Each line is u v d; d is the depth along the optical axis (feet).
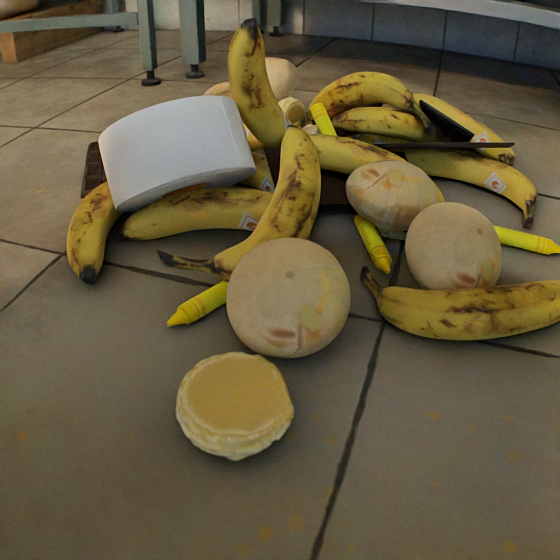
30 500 0.881
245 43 1.405
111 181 1.496
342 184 1.750
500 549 0.803
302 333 1.123
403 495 0.910
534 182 2.038
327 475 0.952
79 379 1.146
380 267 1.471
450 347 1.238
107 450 0.990
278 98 2.084
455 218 1.293
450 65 3.811
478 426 1.037
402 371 1.175
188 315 1.276
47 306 1.360
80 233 1.452
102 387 1.129
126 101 2.893
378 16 4.360
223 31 4.862
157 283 1.448
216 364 1.082
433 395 1.113
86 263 1.394
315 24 4.588
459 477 0.936
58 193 1.920
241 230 1.681
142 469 0.957
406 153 2.004
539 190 1.976
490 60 4.125
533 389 1.115
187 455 0.988
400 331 1.288
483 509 0.874
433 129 1.911
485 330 1.182
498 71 3.773
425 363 1.195
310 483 0.938
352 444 1.012
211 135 1.426
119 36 4.871
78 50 4.369
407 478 0.941
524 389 1.116
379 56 3.936
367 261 1.540
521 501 0.880
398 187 1.455
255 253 1.192
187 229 1.606
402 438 1.020
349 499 0.908
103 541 0.826
